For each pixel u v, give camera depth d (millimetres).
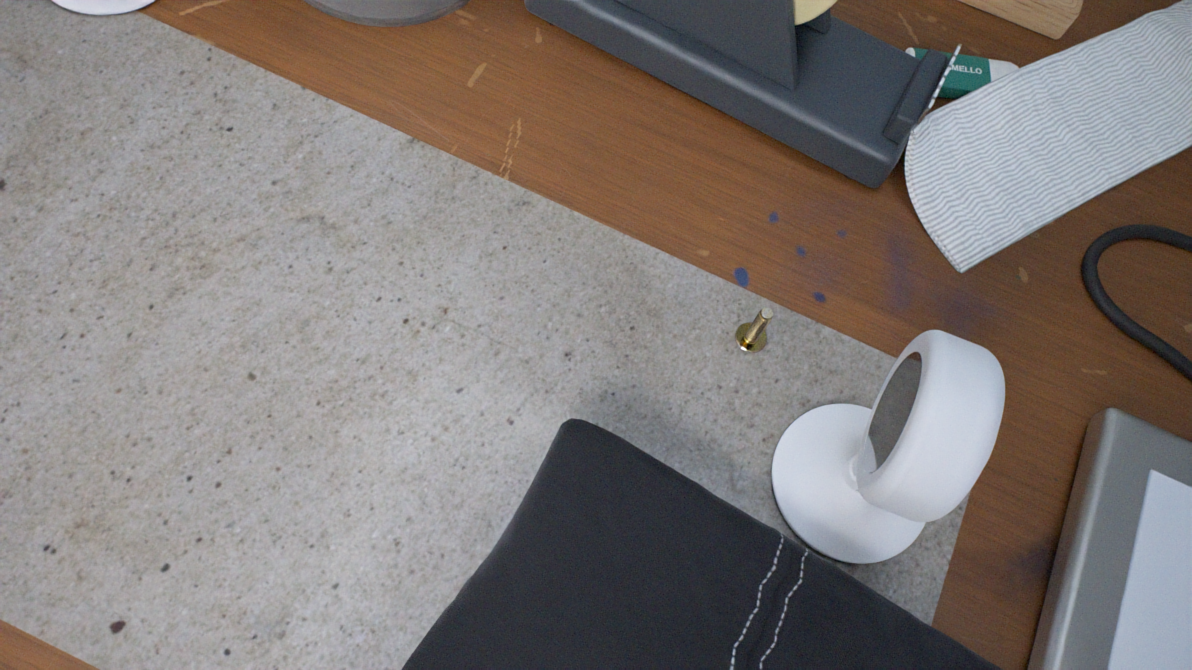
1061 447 431
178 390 393
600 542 364
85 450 379
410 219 435
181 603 362
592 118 468
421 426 399
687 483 376
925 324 447
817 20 464
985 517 414
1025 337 450
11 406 382
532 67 476
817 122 450
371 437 395
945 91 493
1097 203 485
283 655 359
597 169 458
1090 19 532
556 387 412
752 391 422
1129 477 406
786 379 427
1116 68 514
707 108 479
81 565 363
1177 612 385
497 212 441
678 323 431
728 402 419
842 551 394
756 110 460
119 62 448
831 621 361
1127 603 384
